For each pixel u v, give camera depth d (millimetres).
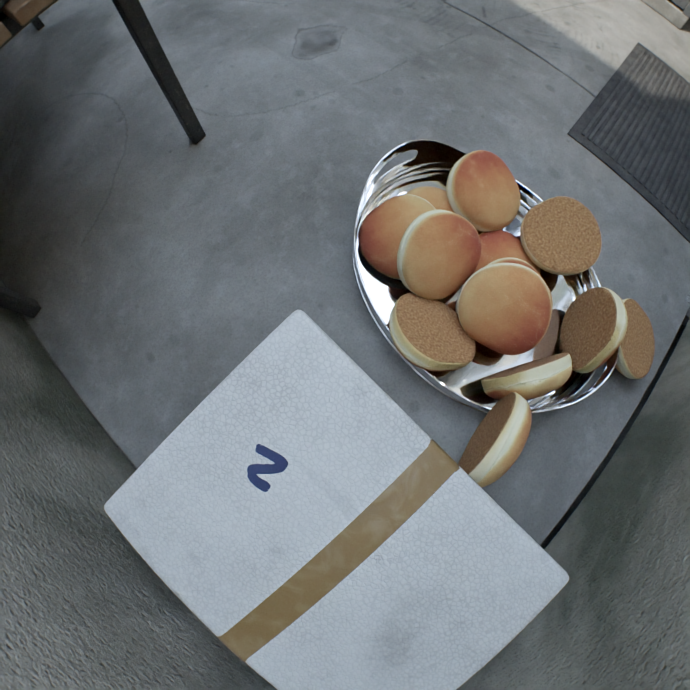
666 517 389
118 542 417
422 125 705
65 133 723
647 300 645
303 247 662
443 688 304
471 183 576
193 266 658
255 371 357
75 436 523
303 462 344
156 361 631
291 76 731
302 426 349
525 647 424
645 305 643
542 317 516
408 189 675
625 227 671
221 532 333
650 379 620
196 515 335
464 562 327
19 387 480
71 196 691
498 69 737
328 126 705
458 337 576
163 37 771
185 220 674
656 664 249
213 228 670
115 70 755
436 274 557
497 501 590
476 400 614
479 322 546
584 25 782
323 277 652
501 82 730
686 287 650
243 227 669
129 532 331
